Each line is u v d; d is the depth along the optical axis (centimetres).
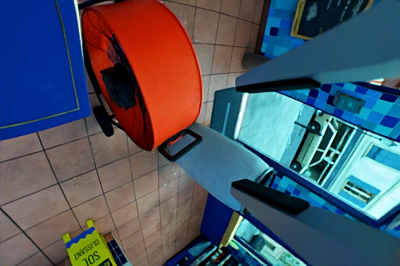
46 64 12.5
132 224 192.0
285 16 175.7
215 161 142.0
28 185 95.9
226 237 304.4
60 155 104.2
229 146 149.3
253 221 172.6
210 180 141.9
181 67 57.3
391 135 139.3
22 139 84.8
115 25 46.2
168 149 182.8
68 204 121.8
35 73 12.2
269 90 6.5
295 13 160.8
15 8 10.3
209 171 142.3
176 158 71.7
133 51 47.4
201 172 147.5
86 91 16.0
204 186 151.4
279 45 192.0
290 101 429.9
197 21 137.8
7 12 10.2
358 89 148.0
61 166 107.4
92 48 82.2
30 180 95.6
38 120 13.7
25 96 12.4
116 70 66.1
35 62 11.9
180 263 316.9
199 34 145.8
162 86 54.5
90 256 123.5
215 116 216.4
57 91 13.9
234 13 162.4
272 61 5.6
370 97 142.9
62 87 14.1
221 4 145.9
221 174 136.1
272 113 363.4
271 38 195.9
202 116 199.4
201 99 69.5
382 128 142.3
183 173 221.7
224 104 219.1
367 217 166.4
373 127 146.9
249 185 7.2
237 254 347.5
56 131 96.8
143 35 49.5
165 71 53.9
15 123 12.6
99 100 105.7
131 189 168.0
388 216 156.8
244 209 128.8
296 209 5.0
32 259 118.4
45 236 117.7
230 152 143.5
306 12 158.7
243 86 7.0
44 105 13.6
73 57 13.8
